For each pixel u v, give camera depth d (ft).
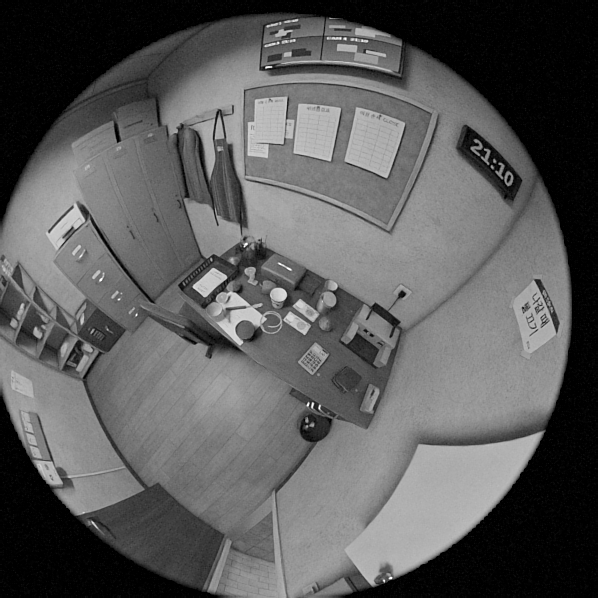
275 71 0.684
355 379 2.306
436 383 1.388
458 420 0.721
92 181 1.411
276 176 2.359
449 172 0.807
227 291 3.283
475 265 1.232
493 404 0.399
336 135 1.343
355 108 0.885
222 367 4.728
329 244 2.909
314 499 1.585
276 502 2.206
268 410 4.178
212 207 4.013
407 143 0.907
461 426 0.637
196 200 4.147
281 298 3.189
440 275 1.814
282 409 4.216
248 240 3.130
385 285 2.722
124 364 4.231
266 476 3.085
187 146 2.184
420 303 2.402
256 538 1.586
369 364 2.658
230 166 2.515
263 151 2.049
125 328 4.504
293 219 2.959
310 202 2.481
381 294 2.919
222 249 5.405
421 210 1.453
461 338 1.282
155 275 5.199
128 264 3.918
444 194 1.061
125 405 3.476
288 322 2.996
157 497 1.659
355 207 2.052
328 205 2.338
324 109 1.063
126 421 3.181
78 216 1.601
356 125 1.075
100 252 2.615
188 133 1.921
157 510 1.181
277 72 0.699
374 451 1.602
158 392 4.013
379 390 2.403
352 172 1.669
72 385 2.359
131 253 3.840
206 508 2.140
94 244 2.327
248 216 3.565
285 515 1.556
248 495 2.664
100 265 2.777
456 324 1.489
